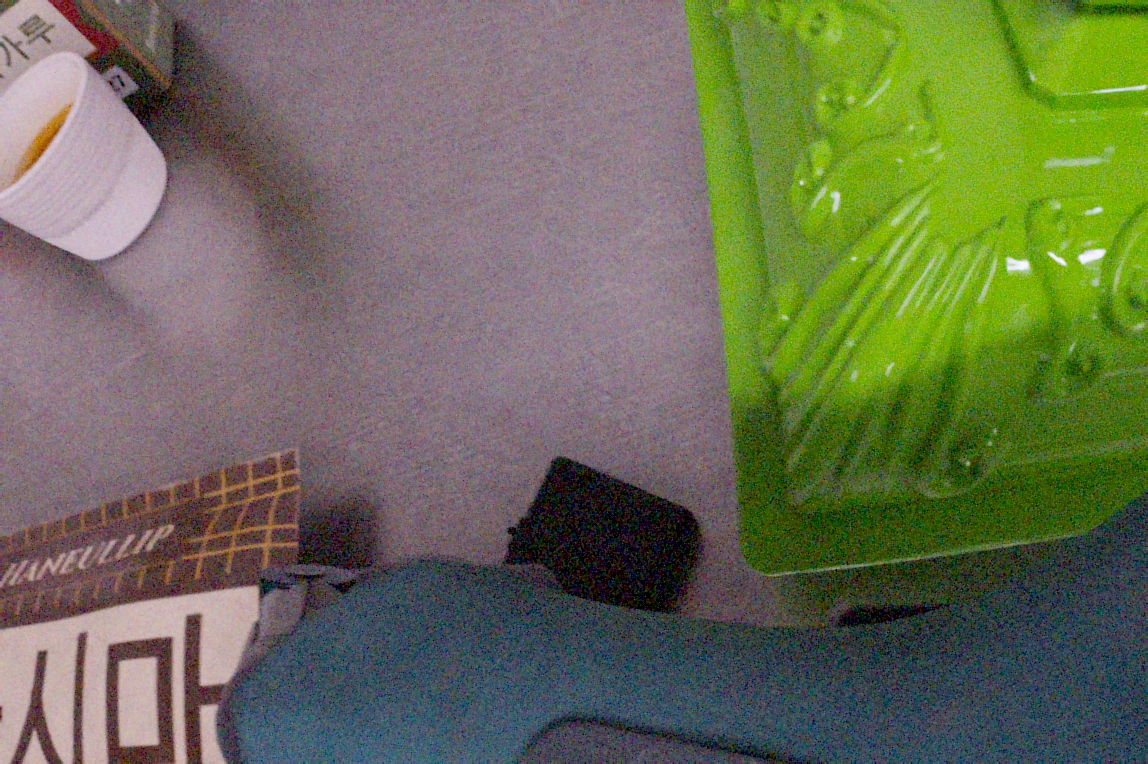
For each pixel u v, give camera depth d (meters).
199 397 0.281
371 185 0.289
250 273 0.292
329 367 0.270
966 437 0.142
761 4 0.173
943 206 0.133
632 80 0.275
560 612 0.077
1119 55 0.124
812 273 0.154
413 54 0.306
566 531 0.219
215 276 0.296
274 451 0.265
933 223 0.132
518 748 0.064
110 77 0.323
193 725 0.199
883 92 0.143
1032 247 0.127
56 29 0.290
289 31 0.331
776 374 0.160
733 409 0.178
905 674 0.057
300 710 0.078
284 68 0.323
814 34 0.159
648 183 0.261
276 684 0.084
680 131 0.264
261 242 0.295
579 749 0.062
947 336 0.133
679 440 0.233
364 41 0.316
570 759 0.061
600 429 0.240
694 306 0.244
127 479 0.279
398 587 0.086
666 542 0.212
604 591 0.212
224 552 0.222
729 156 0.196
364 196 0.288
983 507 0.158
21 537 0.257
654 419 0.237
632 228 0.257
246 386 0.276
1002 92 0.136
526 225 0.267
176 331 0.293
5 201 0.262
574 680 0.067
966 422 0.141
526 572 0.167
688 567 0.222
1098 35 0.125
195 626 0.211
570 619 0.075
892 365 0.135
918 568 0.206
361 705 0.074
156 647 0.209
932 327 0.133
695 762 0.058
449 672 0.072
